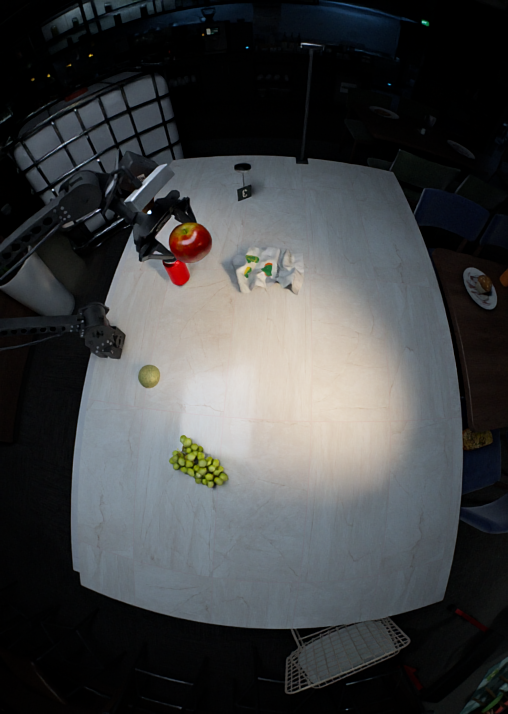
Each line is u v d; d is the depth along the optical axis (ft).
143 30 8.741
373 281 2.751
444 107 7.842
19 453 4.288
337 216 3.127
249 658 2.704
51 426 4.551
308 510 1.970
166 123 4.557
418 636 2.516
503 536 3.171
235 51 7.061
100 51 9.510
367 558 1.751
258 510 1.988
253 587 1.704
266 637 2.949
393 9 4.903
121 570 1.732
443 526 1.774
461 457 2.015
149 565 1.774
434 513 1.842
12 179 5.428
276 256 2.770
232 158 3.708
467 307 2.590
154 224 1.305
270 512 1.978
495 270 2.812
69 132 3.353
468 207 3.156
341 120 8.908
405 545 1.756
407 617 2.826
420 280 2.756
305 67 7.370
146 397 2.367
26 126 3.270
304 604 1.608
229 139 8.070
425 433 2.144
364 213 3.158
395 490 1.976
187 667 2.533
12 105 7.525
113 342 2.306
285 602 1.628
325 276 2.780
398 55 11.381
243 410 2.308
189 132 8.542
